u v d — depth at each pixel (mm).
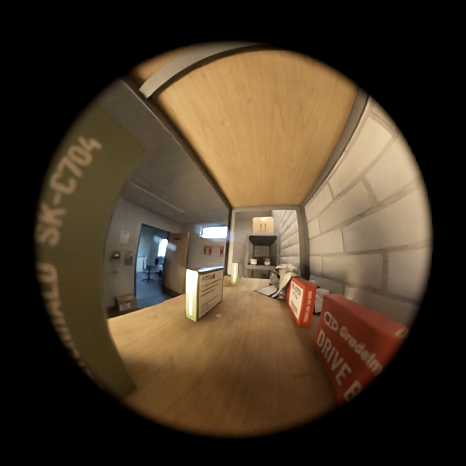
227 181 356
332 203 215
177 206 1988
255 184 361
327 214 246
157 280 3384
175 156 773
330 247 235
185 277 2226
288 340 81
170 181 1171
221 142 193
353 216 138
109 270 1117
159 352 50
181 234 2565
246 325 121
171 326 96
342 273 170
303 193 359
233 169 292
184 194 1536
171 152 713
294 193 374
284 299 212
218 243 2735
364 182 88
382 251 65
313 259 342
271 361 55
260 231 1264
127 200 1465
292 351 62
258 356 64
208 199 1714
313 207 336
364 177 84
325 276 249
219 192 421
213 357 62
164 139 551
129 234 1598
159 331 79
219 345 80
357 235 129
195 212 2322
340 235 190
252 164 264
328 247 246
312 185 297
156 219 2305
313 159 191
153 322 91
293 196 397
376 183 60
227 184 375
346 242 165
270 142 180
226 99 86
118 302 1014
